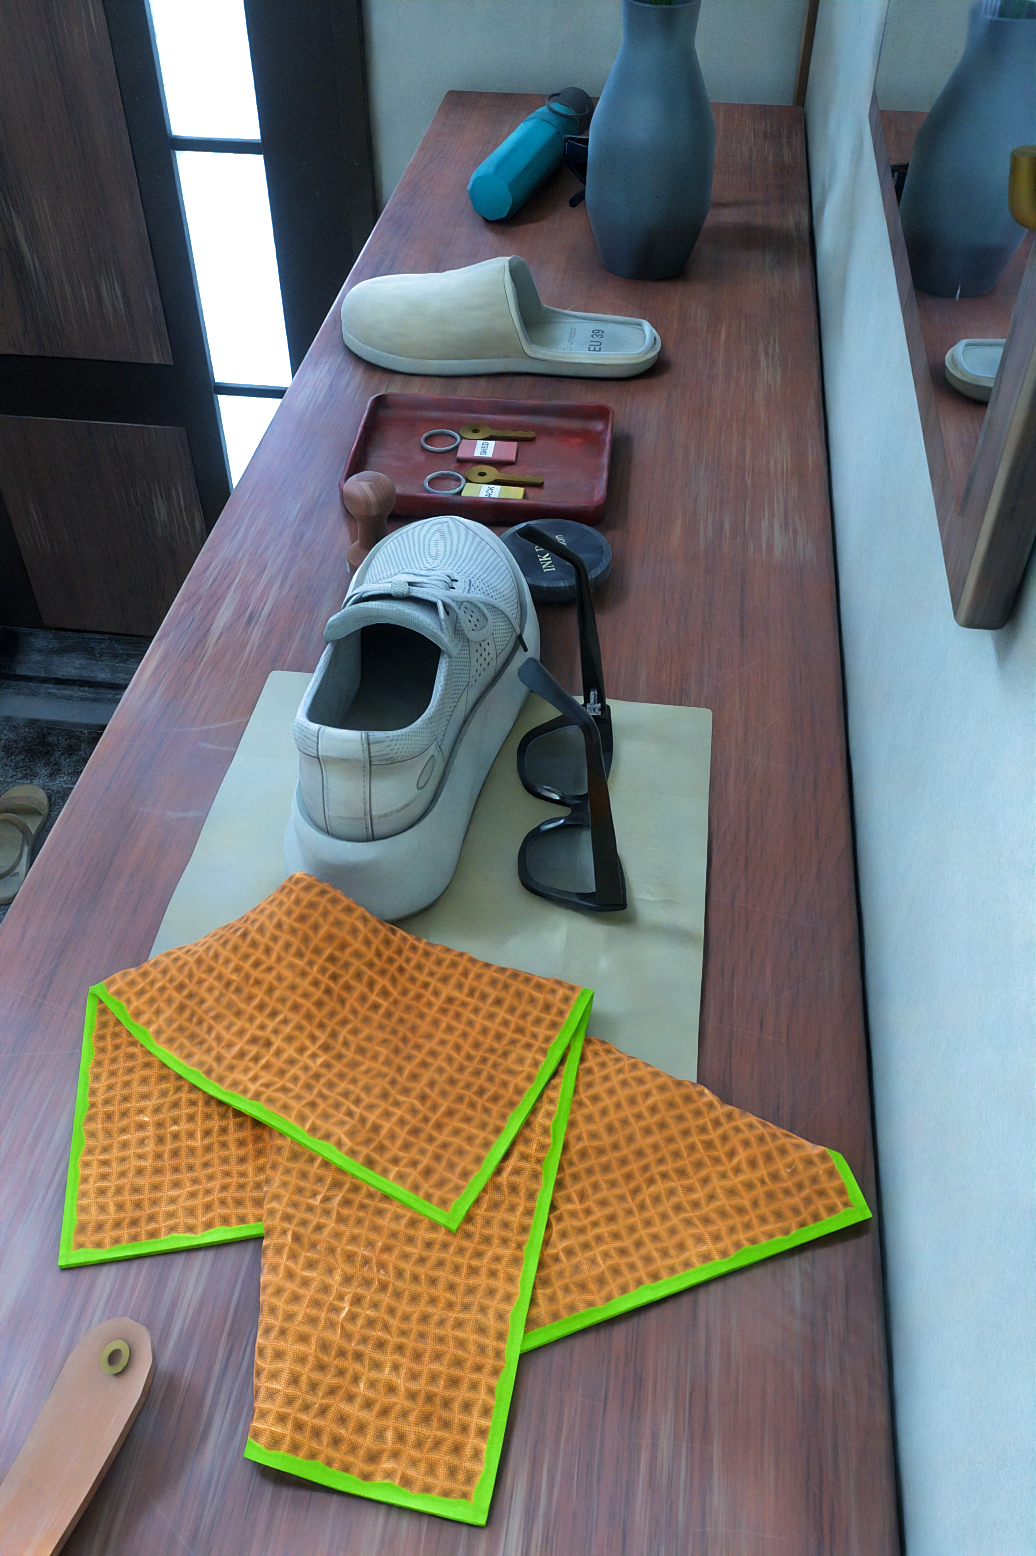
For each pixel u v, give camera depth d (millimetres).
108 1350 436
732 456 889
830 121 1119
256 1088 515
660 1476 430
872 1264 482
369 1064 526
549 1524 420
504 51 1450
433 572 662
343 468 877
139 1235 486
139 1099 525
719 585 783
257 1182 501
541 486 854
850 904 606
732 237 1154
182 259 1760
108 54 1587
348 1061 527
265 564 798
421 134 1523
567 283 1086
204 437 1948
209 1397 447
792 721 696
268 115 1616
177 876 617
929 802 487
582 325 996
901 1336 453
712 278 1093
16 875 1998
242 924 559
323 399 945
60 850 628
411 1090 518
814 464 882
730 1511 422
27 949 585
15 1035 553
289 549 809
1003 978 371
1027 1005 347
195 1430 440
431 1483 425
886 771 580
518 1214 487
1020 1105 345
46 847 630
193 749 679
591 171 1049
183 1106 523
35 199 1725
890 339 682
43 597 2201
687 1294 473
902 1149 478
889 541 628
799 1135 520
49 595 2196
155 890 610
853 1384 451
